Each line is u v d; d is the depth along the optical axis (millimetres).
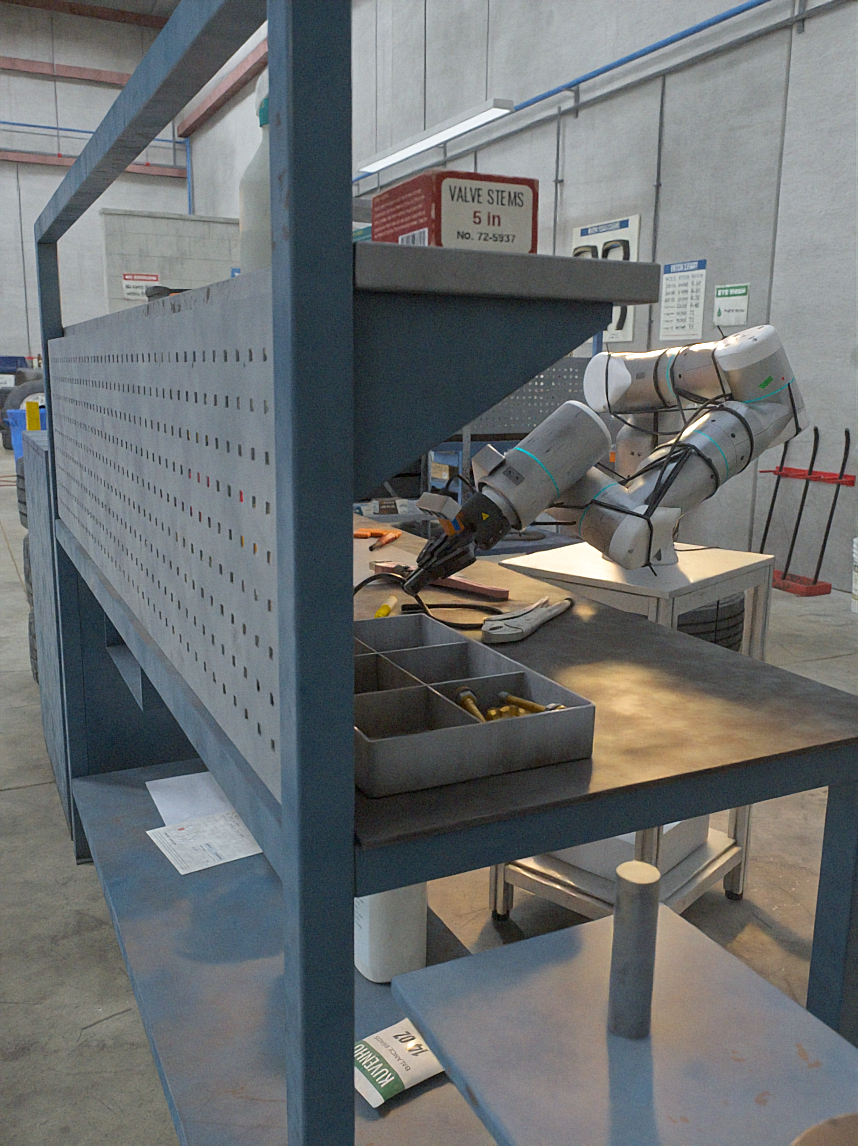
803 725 959
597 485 1447
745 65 5857
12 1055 1725
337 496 661
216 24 751
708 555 2115
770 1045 568
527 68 7951
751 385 1570
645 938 559
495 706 960
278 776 769
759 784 899
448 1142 1260
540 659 1167
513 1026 581
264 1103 1323
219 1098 1331
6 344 17828
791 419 1582
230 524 844
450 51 9074
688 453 1459
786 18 5555
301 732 683
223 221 9654
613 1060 554
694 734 931
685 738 921
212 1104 1320
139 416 1202
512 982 623
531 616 1303
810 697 1043
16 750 3087
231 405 811
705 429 1500
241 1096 1335
